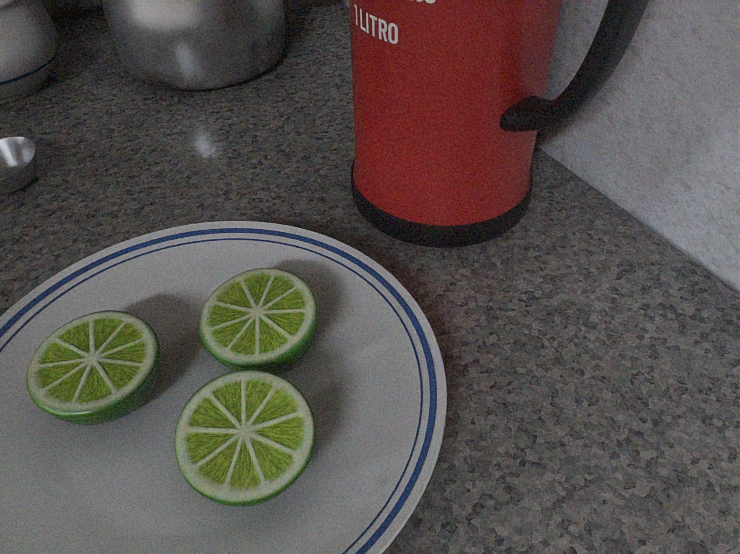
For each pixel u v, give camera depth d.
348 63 0.486
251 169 0.388
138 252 0.309
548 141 0.397
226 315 0.257
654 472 0.241
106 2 0.431
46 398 0.229
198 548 0.216
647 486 0.237
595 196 0.363
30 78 0.441
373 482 0.227
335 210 0.358
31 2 0.428
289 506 0.226
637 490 0.236
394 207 0.325
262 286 0.265
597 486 0.237
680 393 0.266
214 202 0.365
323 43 0.512
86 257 0.302
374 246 0.335
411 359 0.262
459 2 0.243
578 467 0.243
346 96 0.450
